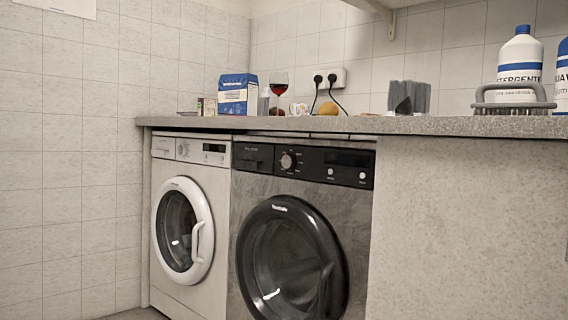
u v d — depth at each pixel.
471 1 1.413
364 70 1.734
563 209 0.710
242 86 1.960
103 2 1.696
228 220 1.460
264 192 1.317
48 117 1.585
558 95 1.013
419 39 1.554
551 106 0.809
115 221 1.808
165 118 1.632
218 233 1.504
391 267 0.956
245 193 1.387
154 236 1.772
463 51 1.436
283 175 1.249
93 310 1.769
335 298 1.068
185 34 1.981
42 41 1.549
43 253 1.610
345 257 1.099
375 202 0.985
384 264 0.970
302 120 1.099
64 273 1.672
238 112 1.979
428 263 0.890
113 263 1.817
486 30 1.379
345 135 1.812
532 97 1.057
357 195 1.058
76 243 1.697
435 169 0.876
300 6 1.993
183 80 1.994
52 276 1.640
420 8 1.548
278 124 1.166
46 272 1.623
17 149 1.519
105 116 1.741
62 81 1.610
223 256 1.484
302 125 1.099
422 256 0.900
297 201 1.184
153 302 1.891
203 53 2.062
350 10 1.780
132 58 1.804
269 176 1.299
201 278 1.568
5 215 1.508
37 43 1.538
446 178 0.859
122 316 1.812
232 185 1.438
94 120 1.710
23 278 1.567
